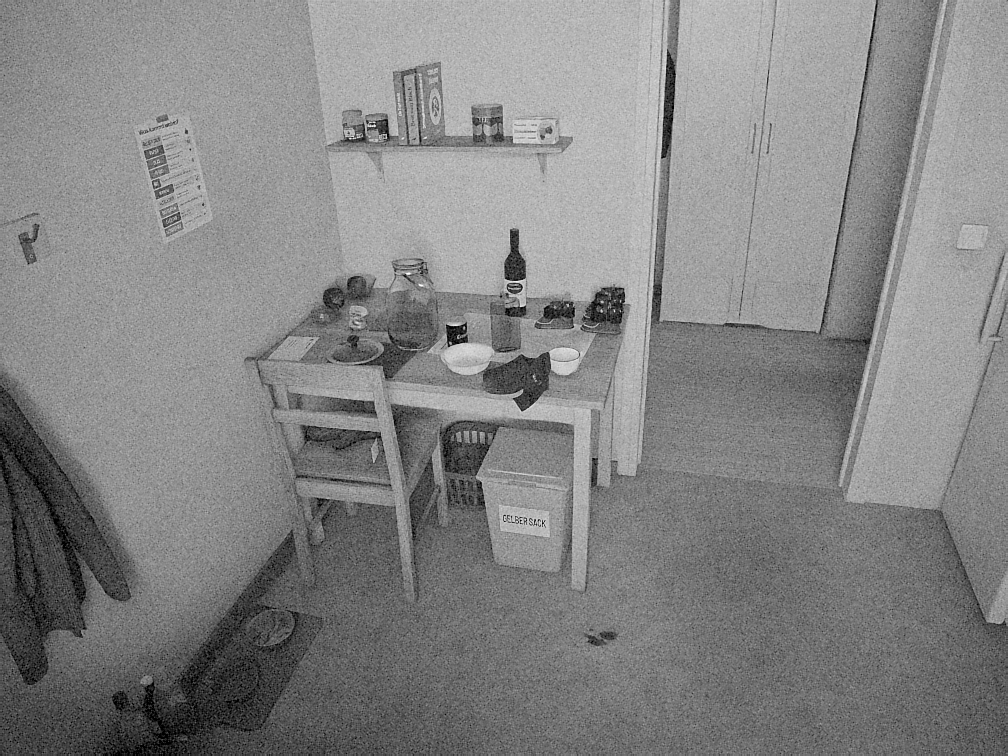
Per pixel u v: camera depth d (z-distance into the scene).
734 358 3.694
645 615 2.182
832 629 2.093
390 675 2.019
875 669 1.956
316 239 2.508
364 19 2.271
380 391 1.866
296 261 2.394
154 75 1.673
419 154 2.442
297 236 2.384
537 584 2.320
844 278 3.640
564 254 2.475
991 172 1.996
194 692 1.974
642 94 2.148
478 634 2.143
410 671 2.029
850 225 3.509
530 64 2.205
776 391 3.373
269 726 1.878
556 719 1.872
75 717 1.601
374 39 2.294
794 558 2.371
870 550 2.385
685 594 2.252
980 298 2.169
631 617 2.178
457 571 2.388
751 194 3.655
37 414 1.447
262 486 2.315
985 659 1.957
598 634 2.124
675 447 2.991
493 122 2.185
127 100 1.600
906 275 2.186
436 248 2.595
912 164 2.116
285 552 2.462
